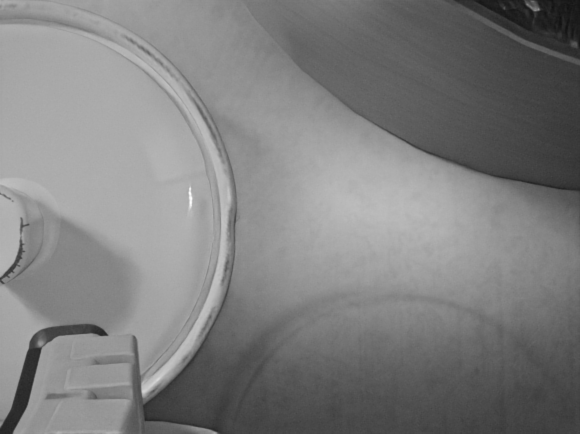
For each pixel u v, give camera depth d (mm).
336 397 316
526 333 311
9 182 252
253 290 317
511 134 201
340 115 315
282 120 316
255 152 317
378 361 315
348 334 315
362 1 147
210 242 252
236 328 317
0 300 253
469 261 312
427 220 313
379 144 314
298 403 316
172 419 319
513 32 112
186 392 319
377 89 230
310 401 316
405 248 314
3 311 253
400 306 314
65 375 165
